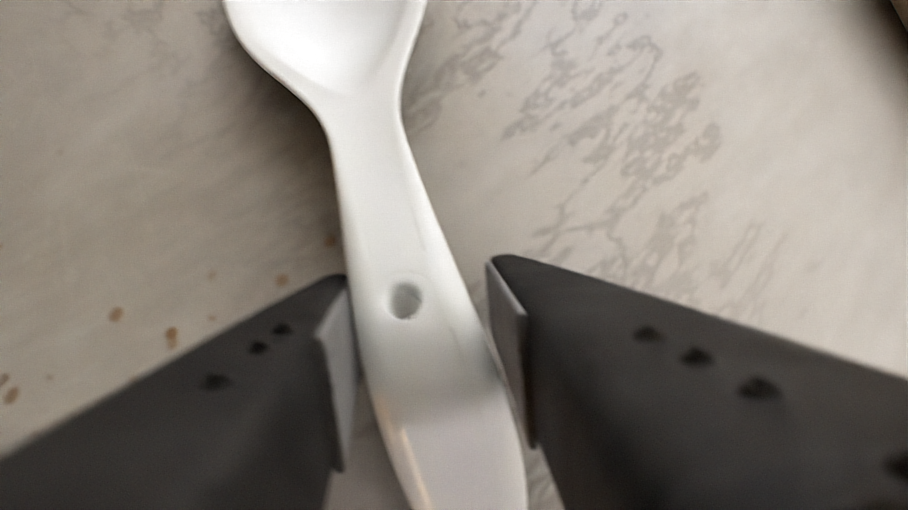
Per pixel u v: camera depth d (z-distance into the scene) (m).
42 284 0.121
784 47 0.121
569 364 0.050
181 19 0.140
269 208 0.122
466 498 0.088
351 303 0.087
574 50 0.126
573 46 0.127
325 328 0.069
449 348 0.083
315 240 0.118
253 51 0.119
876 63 0.118
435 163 0.121
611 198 0.115
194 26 0.139
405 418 0.084
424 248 0.087
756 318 0.105
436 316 0.083
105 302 0.119
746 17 0.124
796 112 0.116
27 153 0.132
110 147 0.130
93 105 0.135
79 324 0.118
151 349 0.114
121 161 0.129
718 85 0.120
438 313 0.083
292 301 0.082
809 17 0.123
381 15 0.127
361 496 0.102
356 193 0.096
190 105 0.132
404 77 0.128
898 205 0.108
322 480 0.061
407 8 0.119
